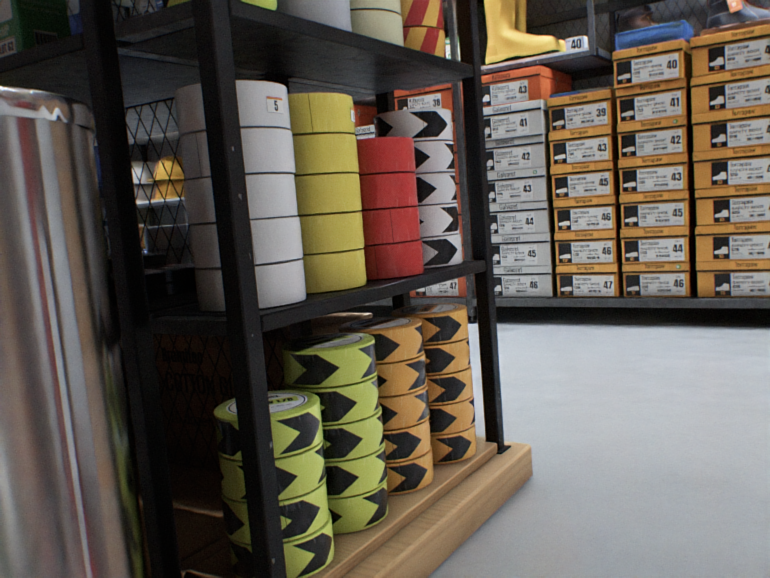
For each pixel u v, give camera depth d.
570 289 2.683
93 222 0.603
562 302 2.668
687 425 1.468
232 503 0.807
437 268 1.094
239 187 0.702
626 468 1.269
